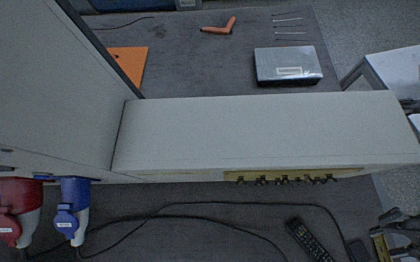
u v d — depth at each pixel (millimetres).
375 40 1906
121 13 2265
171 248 515
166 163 311
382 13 2061
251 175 374
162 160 314
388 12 2063
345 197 547
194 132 332
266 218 534
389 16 2037
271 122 333
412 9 2065
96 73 287
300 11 883
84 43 264
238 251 505
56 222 355
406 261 1040
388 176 1367
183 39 842
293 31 831
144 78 761
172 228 535
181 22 889
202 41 832
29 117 186
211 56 793
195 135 329
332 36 1955
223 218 539
